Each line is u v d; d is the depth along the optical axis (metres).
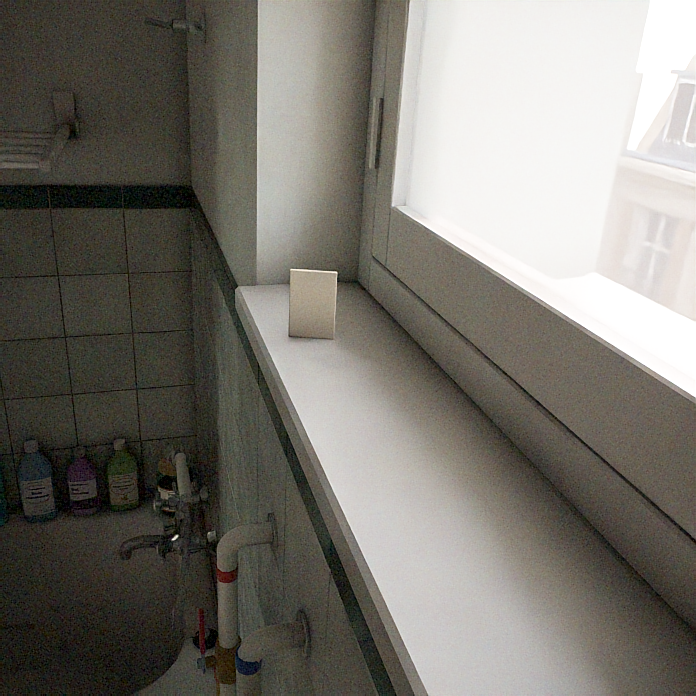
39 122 1.399
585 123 0.410
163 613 1.746
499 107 0.504
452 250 0.558
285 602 0.686
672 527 0.342
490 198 0.525
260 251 0.760
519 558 0.374
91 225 1.501
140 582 1.776
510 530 0.396
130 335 1.627
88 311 1.575
